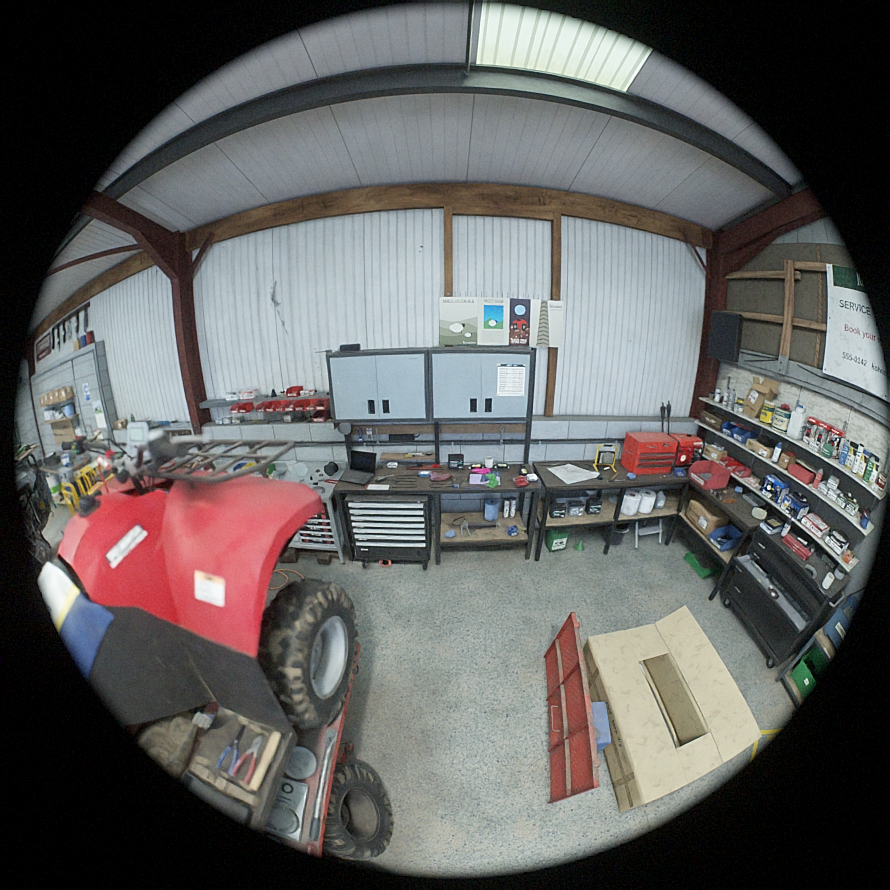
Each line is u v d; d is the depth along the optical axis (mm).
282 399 3023
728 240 2203
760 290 2057
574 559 3086
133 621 473
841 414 1305
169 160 1160
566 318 2950
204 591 602
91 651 303
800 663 1044
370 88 1157
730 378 2707
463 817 961
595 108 1221
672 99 975
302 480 2978
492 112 1521
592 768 860
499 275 2796
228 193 2031
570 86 1139
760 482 2177
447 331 2911
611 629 2210
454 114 1554
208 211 2194
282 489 887
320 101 1173
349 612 1213
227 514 708
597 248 2678
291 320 2900
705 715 1061
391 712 1644
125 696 333
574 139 1707
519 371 2577
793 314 1707
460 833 853
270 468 3082
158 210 1822
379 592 2715
